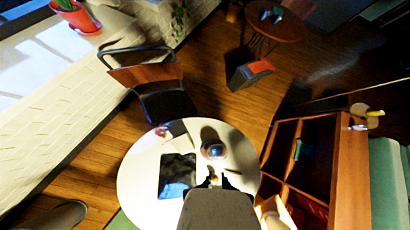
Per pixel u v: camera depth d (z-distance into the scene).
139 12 0.759
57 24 0.483
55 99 0.618
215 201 0.133
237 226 0.099
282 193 0.870
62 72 0.436
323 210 0.697
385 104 2.190
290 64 1.946
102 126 1.048
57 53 0.448
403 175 0.668
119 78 0.571
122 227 0.573
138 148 0.461
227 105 1.442
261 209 0.469
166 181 0.441
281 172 1.210
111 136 1.074
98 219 0.889
